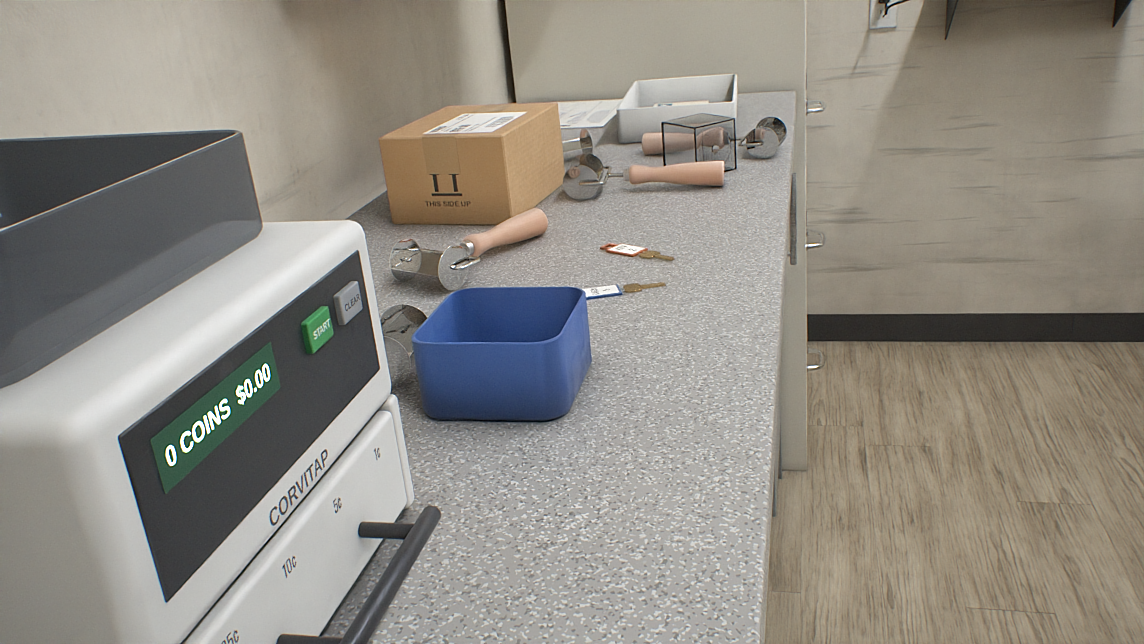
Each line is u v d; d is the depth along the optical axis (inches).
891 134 110.66
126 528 15.67
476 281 44.12
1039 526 83.36
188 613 17.21
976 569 78.88
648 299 40.15
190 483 17.18
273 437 19.79
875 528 85.00
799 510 88.44
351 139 57.22
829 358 116.76
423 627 22.47
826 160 113.20
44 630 16.28
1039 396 103.88
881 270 116.72
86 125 36.48
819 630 73.90
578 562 24.18
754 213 49.88
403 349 33.87
